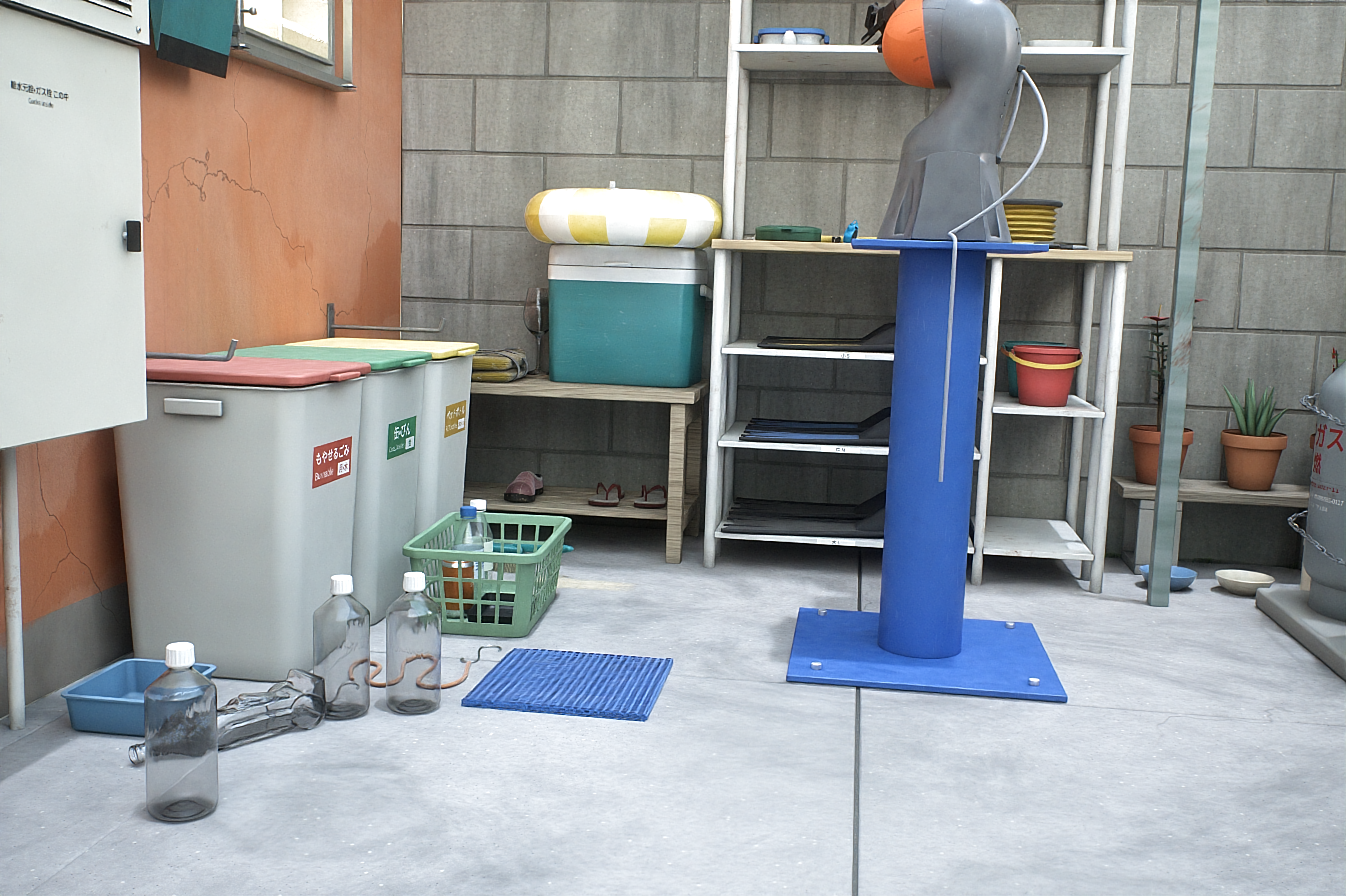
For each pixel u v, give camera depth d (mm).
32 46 1636
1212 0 2745
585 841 1636
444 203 3579
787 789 1821
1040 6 3293
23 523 2029
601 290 3218
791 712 2141
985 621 2697
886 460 3495
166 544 2187
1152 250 3330
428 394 2806
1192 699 2276
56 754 1860
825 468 3523
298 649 2213
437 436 2841
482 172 3553
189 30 2289
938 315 2337
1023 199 3059
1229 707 2240
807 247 3010
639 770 1873
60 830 1618
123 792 1738
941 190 2252
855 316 3463
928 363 2352
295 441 2136
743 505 3463
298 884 1499
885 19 3092
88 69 1755
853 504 3482
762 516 3312
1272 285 3299
